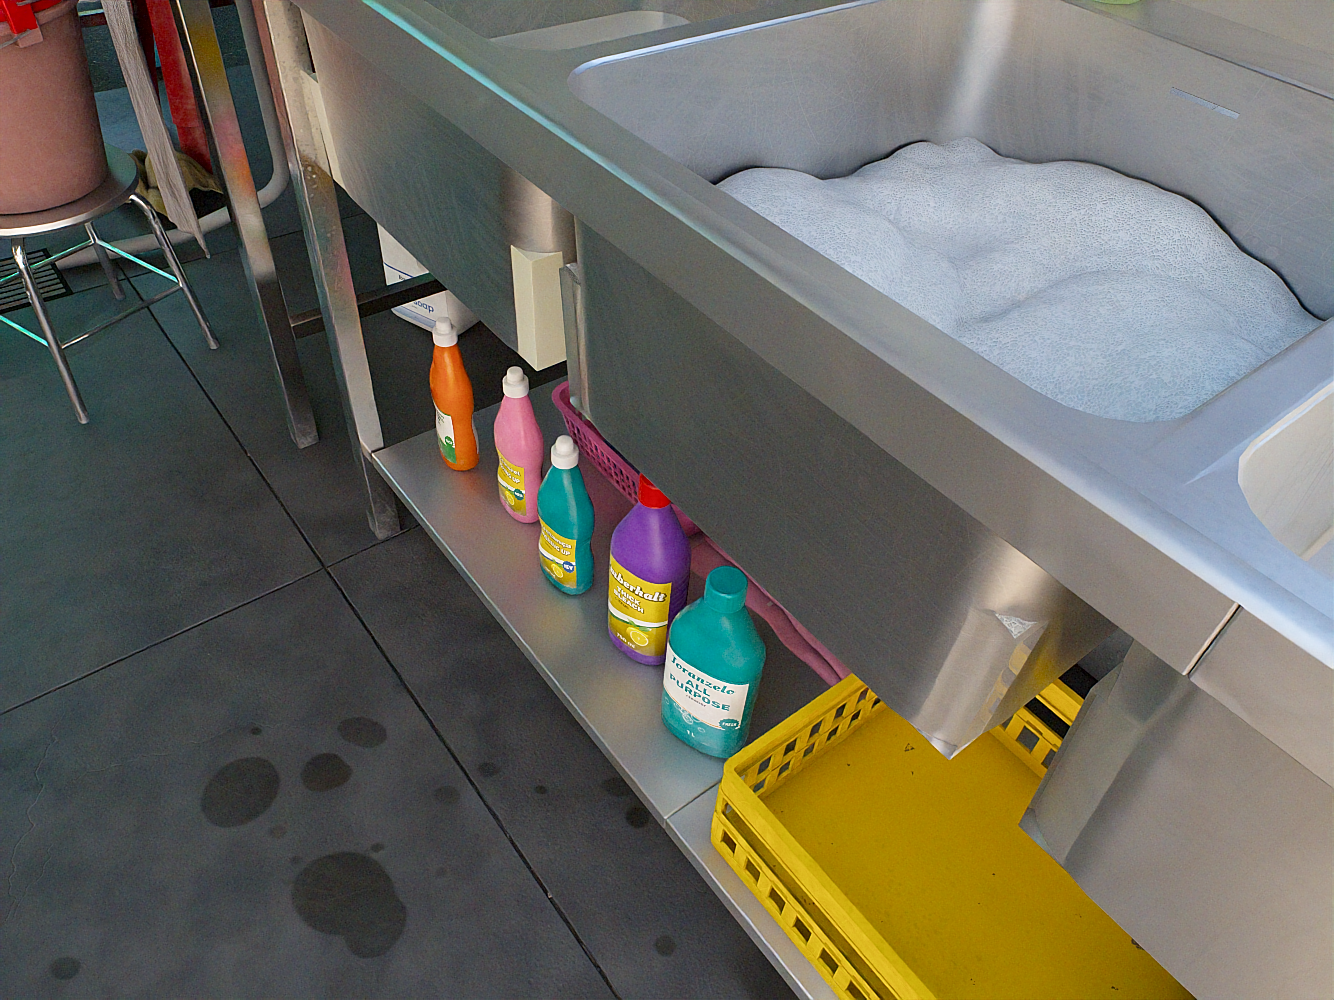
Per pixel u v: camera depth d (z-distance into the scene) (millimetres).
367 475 1364
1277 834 413
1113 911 525
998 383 417
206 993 1000
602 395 755
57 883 1070
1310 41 751
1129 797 477
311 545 1448
